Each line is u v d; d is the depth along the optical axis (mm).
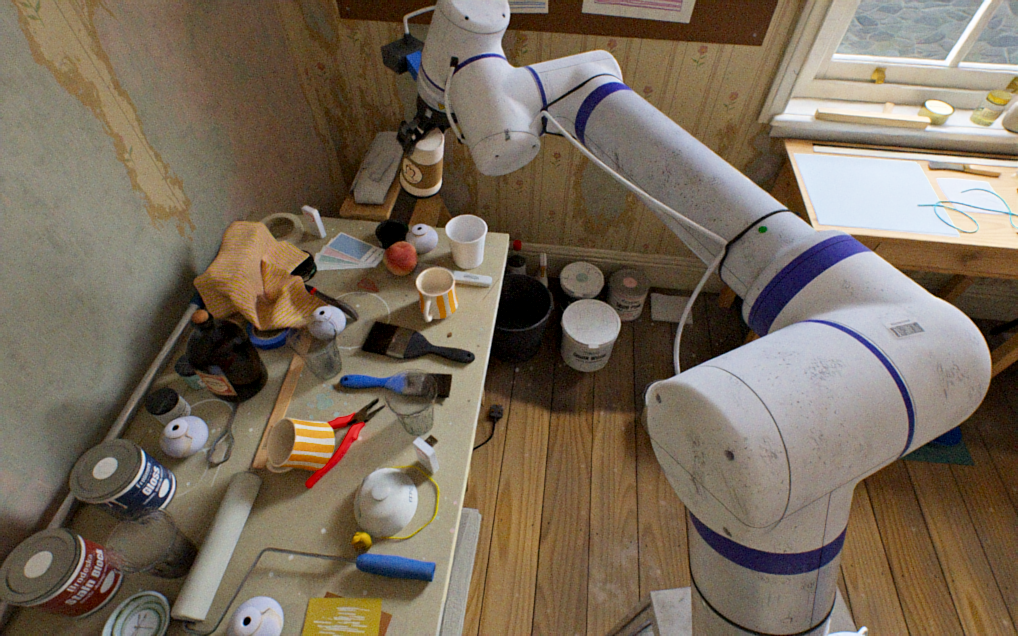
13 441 875
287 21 1572
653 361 2096
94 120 965
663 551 1659
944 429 424
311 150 1802
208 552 851
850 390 386
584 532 1692
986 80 1640
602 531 1694
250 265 1174
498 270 1304
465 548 1647
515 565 1629
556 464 1830
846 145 1679
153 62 1086
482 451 1857
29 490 912
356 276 1287
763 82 1602
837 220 1456
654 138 644
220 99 1306
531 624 1533
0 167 812
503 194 2056
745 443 360
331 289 1261
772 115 1661
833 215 1468
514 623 1533
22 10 820
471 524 1692
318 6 1585
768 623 466
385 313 1218
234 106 1364
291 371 1114
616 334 1934
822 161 1621
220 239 1362
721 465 379
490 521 1710
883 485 1796
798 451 365
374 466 993
